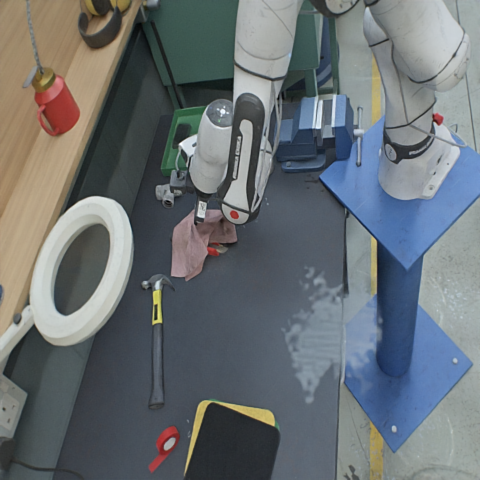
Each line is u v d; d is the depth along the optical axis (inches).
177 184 43.64
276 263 47.44
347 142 48.54
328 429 38.29
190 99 75.35
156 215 55.18
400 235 44.14
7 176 36.75
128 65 56.39
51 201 35.40
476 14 109.17
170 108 67.98
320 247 46.96
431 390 71.32
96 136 49.93
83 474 42.05
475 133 92.89
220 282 48.15
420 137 41.43
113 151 53.18
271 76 31.56
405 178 44.54
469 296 77.34
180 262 50.56
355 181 48.63
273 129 56.92
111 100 52.76
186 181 43.93
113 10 45.39
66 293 45.10
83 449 43.23
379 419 71.30
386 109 41.64
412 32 33.11
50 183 36.47
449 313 76.86
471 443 66.95
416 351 74.76
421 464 67.35
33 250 33.32
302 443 38.30
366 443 70.67
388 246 43.92
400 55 35.83
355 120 103.19
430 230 43.55
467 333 74.54
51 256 27.51
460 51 33.33
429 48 33.50
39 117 36.67
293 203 50.58
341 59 114.16
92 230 49.24
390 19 32.59
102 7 45.91
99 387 45.96
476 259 80.13
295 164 52.36
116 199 53.81
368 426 71.76
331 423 38.45
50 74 36.85
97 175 50.12
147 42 61.09
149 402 42.91
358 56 113.05
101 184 50.85
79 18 44.68
